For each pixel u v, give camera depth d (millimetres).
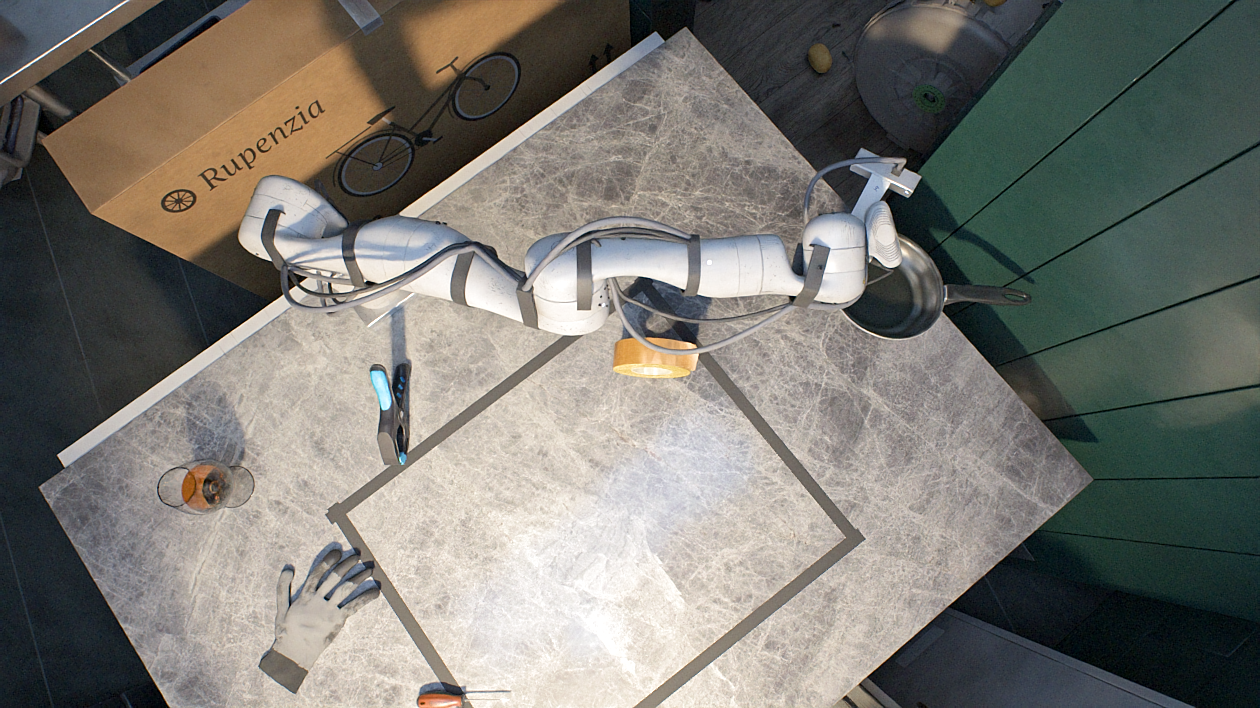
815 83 2115
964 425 1100
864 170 877
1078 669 1184
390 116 1599
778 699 1028
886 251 870
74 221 2068
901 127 1988
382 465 1103
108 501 1099
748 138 1200
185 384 1133
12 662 1833
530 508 1086
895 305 1071
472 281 767
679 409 1112
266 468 1105
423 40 1474
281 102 1358
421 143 1757
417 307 1152
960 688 1382
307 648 1036
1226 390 881
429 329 1144
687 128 1205
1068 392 1169
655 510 1083
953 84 1742
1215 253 789
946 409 1105
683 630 1048
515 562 1071
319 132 1491
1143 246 873
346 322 1149
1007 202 1056
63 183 2092
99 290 2026
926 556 1063
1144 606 1684
